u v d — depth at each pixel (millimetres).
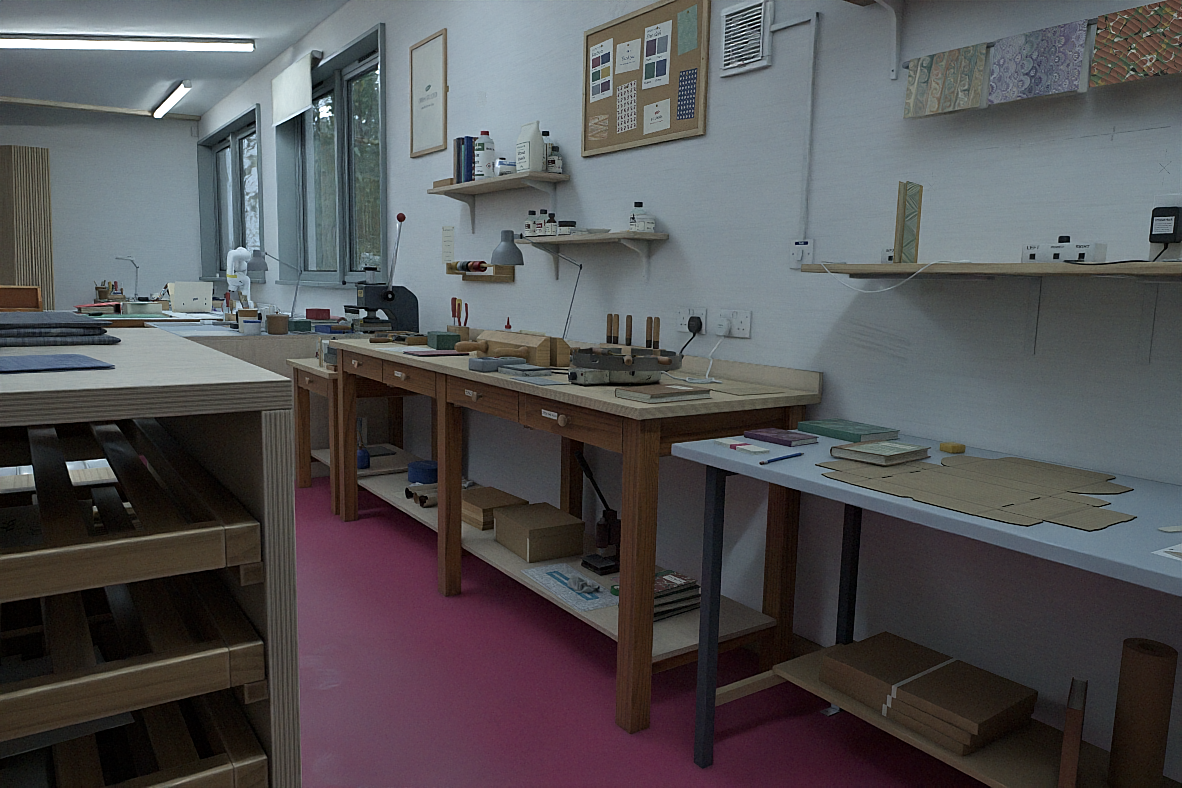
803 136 2465
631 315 3066
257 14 5568
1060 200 1879
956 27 2056
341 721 2252
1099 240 1817
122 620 731
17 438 839
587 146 3346
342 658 2624
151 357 605
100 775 506
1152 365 1747
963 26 2041
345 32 5563
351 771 2026
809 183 2457
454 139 3952
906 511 1503
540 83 3627
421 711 2314
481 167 3740
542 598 3160
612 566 2864
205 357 614
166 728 560
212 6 5274
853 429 2154
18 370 491
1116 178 1782
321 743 2144
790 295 2541
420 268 4787
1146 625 1785
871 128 2272
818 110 2414
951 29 2067
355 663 2592
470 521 3385
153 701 480
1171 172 1698
